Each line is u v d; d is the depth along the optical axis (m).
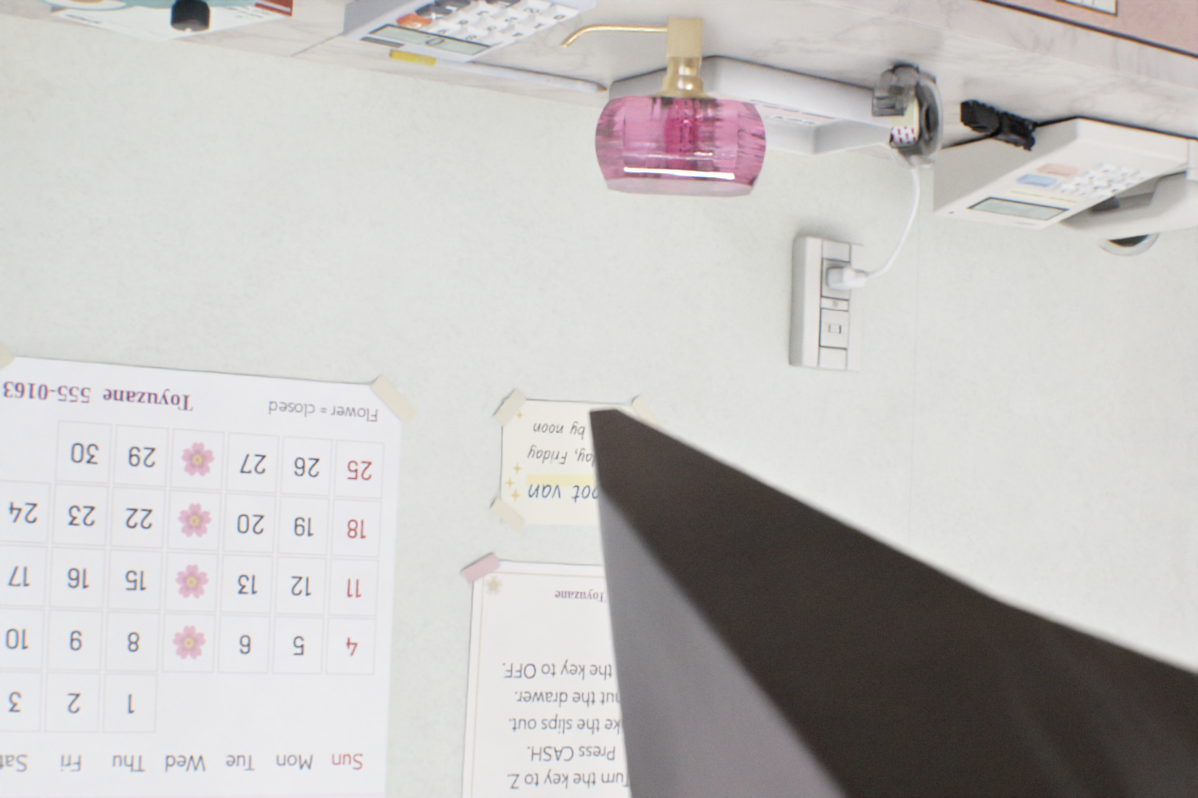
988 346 2.028
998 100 1.669
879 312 1.953
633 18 1.462
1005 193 1.820
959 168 1.842
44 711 1.509
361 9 1.422
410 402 1.685
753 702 0.064
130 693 1.546
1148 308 2.155
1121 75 1.550
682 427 1.828
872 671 0.063
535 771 1.735
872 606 0.069
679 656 0.076
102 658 1.535
